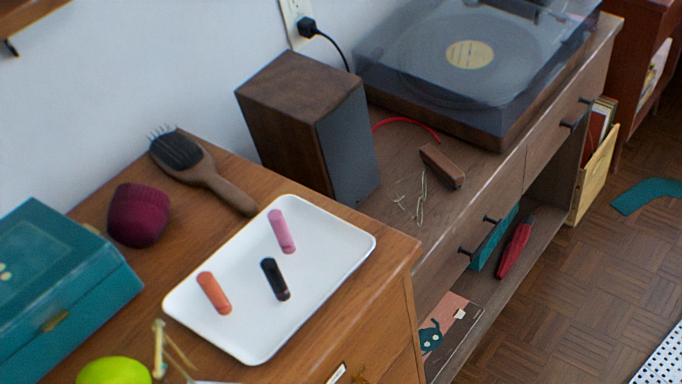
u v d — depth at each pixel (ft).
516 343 5.636
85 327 2.225
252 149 3.493
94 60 2.481
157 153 2.726
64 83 2.420
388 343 2.890
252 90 2.802
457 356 5.221
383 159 3.569
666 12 5.071
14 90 2.275
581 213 6.360
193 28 2.807
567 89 3.955
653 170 6.841
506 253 5.669
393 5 4.013
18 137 2.363
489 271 5.705
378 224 2.600
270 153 3.058
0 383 2.036
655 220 6.446
